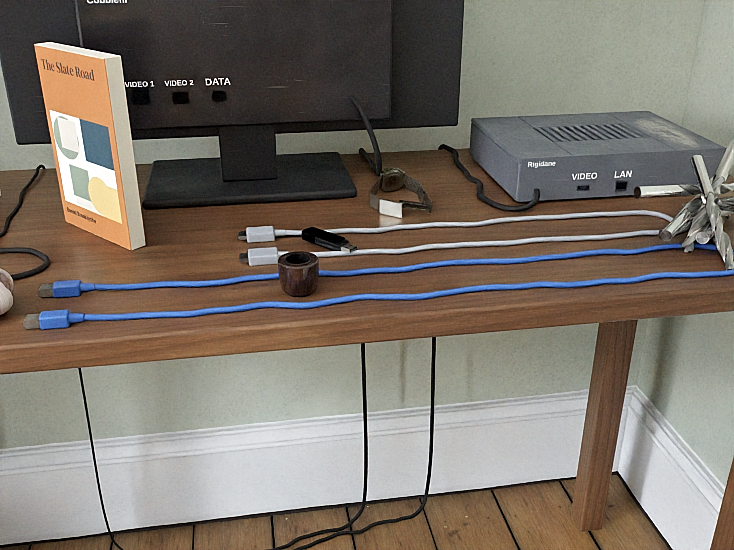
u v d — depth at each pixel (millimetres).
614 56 1229
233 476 1422
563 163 929
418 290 732
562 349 1455
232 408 1386
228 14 888
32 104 921
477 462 1508
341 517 1470
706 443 1297
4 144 1128
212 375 1350
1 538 1393
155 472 1389
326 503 1487
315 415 1423
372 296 711
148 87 907
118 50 884
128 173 786
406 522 1458
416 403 1450
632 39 1222
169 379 1339
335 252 800
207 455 1393
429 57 978
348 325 685
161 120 925
